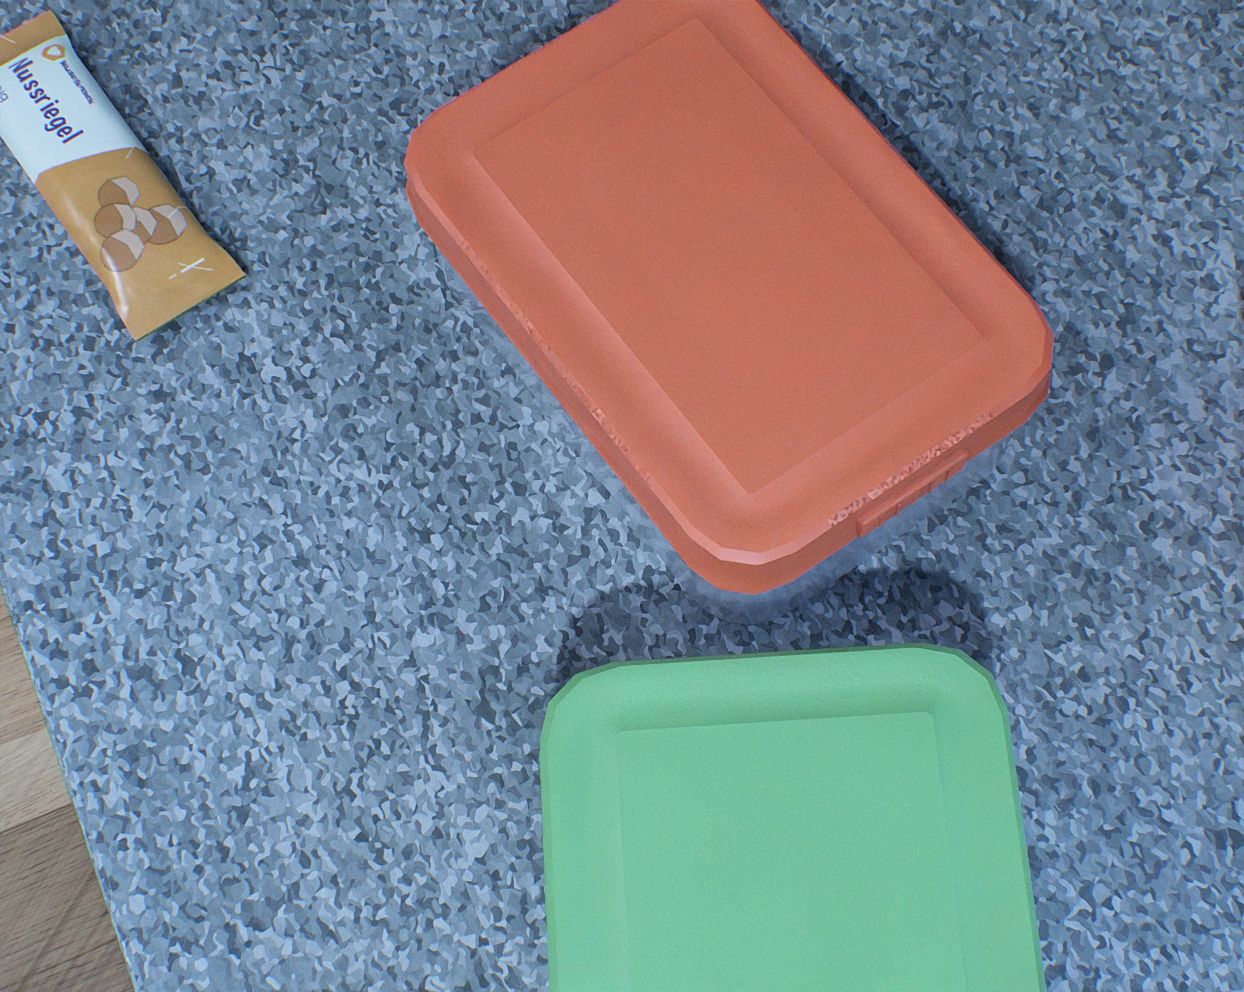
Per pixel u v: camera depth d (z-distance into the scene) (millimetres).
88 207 674
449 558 636
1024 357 589
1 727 1590
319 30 717
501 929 589
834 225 608
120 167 680
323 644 626
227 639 627
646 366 591
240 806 606
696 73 631
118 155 682
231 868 598
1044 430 648
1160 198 681
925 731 545
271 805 606
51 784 1570
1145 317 664
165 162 697
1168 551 631
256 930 591
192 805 606
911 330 593
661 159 619
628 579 632
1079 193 683
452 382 660
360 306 673
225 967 587
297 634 627
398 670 622
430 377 661
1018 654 619
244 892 595
